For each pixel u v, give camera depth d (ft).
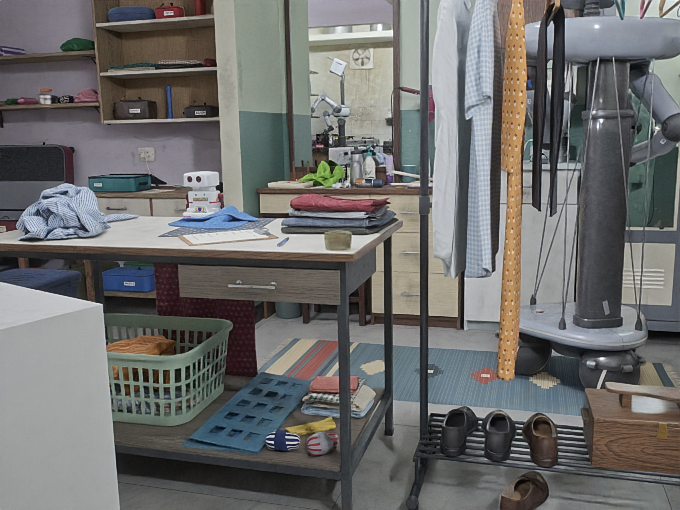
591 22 7.619
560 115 5.401
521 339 9.117
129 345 7.300
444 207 5.438
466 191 6.385
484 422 6.575
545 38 5.268
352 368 9.832
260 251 5.595
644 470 5.748
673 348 10.464
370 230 6.453
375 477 6.739
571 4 8.524
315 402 6.952
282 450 6.125
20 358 3.251
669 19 7.816
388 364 7.510
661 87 8.323
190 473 6.895
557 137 5.510
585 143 8.247
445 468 6.890
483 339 11.110
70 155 14.539
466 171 6.368
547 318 8.972
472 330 11.623
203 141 13.857
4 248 6.299
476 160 5.335
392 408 7.626
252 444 6.251
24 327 3.253
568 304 9.663
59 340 3.411
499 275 11.243
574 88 11.208
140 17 12.957
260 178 12.329
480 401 8.540
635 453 5.740
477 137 5.307
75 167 14.796
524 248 11.054
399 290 11.761
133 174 13.365
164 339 7.352
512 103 5.161
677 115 7.954
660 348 10.477
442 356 10.274
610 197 8.214
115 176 13.456
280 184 12.105
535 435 5.908
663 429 5.640
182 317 7.878
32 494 3.367
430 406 8.450
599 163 8.134
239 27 11.267
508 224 5.332
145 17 13.016
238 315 8.160
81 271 13.434
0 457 3.215
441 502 6.261
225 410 6.896
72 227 6.499
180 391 7.239
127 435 6.574
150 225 7.351
